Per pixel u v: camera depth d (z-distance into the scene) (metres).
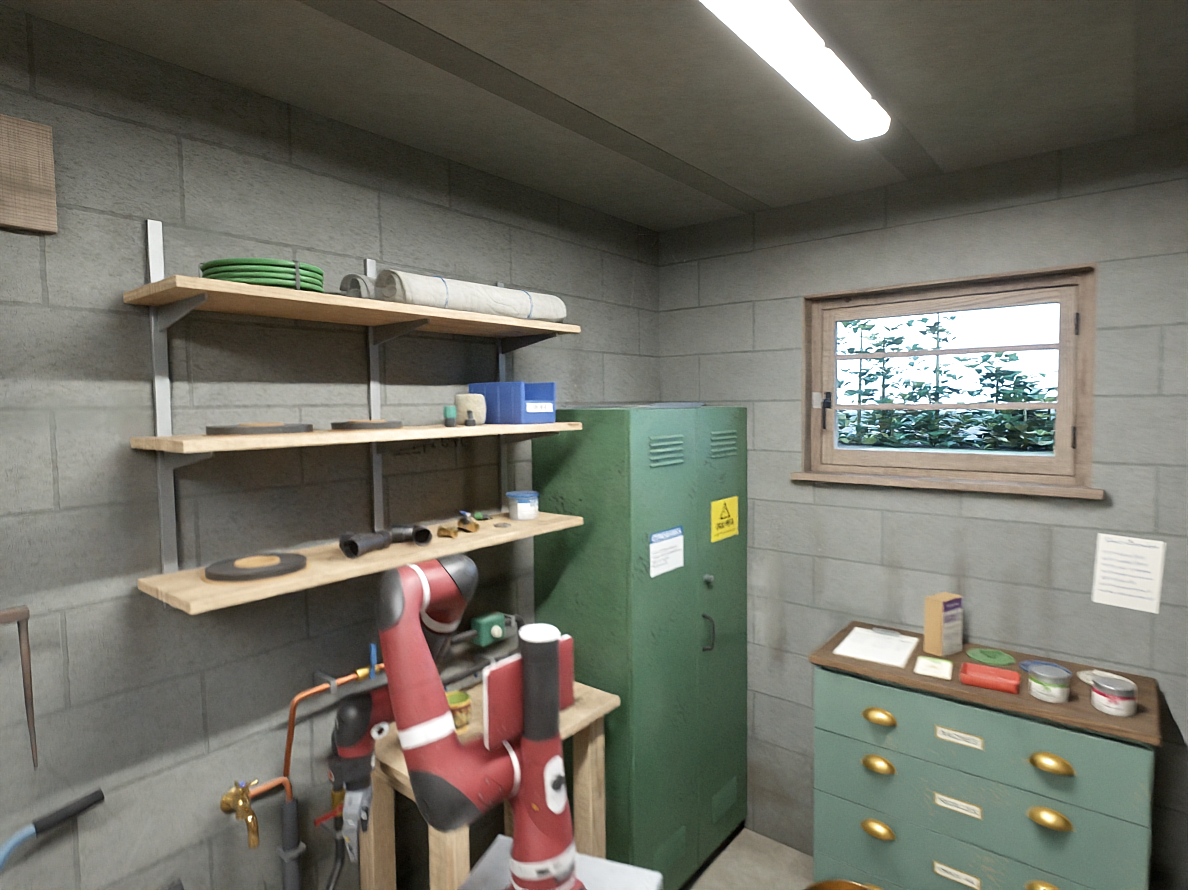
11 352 1.253
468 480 2.124
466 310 1.766
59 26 1.296
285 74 1.503
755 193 2.406
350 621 1.813
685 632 2.354
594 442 2.160
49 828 1.271
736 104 1.684
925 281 2.266
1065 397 2.098
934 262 2.247
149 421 1.431
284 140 1.642
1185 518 1.879
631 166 2.116
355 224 1.796
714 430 2.482
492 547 2.211
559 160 2.056
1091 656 2.031
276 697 1.660
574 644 2.259
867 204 2.375
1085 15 1.311
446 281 1.717
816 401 2.581
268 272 1.354
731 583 2.618
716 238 2.757
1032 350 2.154
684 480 2.324
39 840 1.303
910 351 2.383
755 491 2.703
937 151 2.021
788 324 2.581
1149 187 1.891
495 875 1.524
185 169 1.473
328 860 1.780
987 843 1.859
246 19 1.288
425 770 1.260
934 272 2.249
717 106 1.694
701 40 1.384
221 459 1.546
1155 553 1.922
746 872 2.543
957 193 2.196
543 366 2.381
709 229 2.775
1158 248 1.885
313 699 1.736
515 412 1.931
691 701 2.399
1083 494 1.991
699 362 2.836
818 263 2.494
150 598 1.441
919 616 2.334
